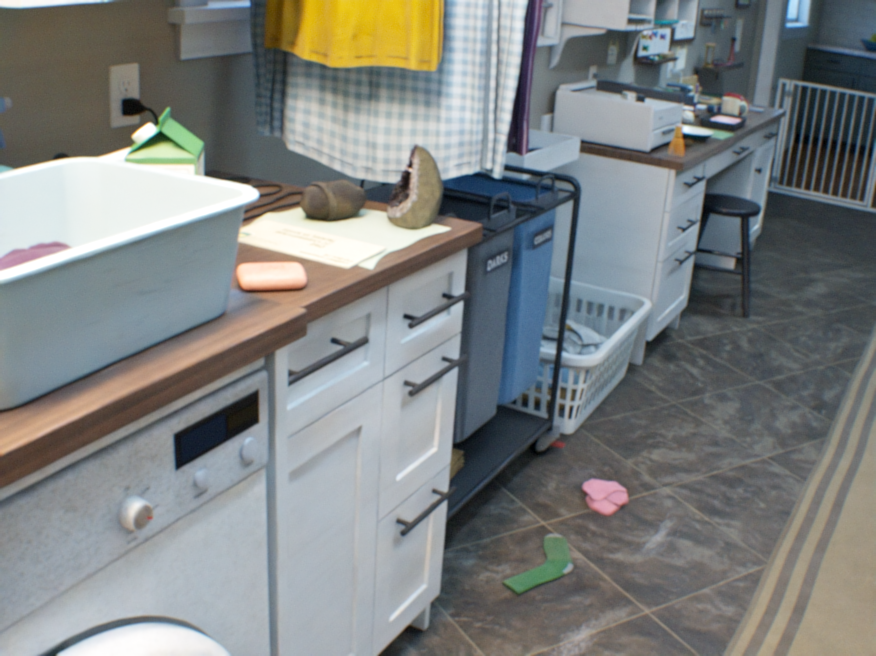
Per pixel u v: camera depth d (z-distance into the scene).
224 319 1.004
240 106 2.011
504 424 2.732
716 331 3.845
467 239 1.672
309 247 1.510
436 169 1.628
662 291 3.449
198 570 1.025
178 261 0.912
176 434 0.930
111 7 1.636
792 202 6.116
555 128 3.404
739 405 3.212
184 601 1.015
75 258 0.773
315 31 1.666
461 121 1.687
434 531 1.921
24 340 0.768
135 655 0.893
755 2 5.889
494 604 2.162
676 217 3.349
